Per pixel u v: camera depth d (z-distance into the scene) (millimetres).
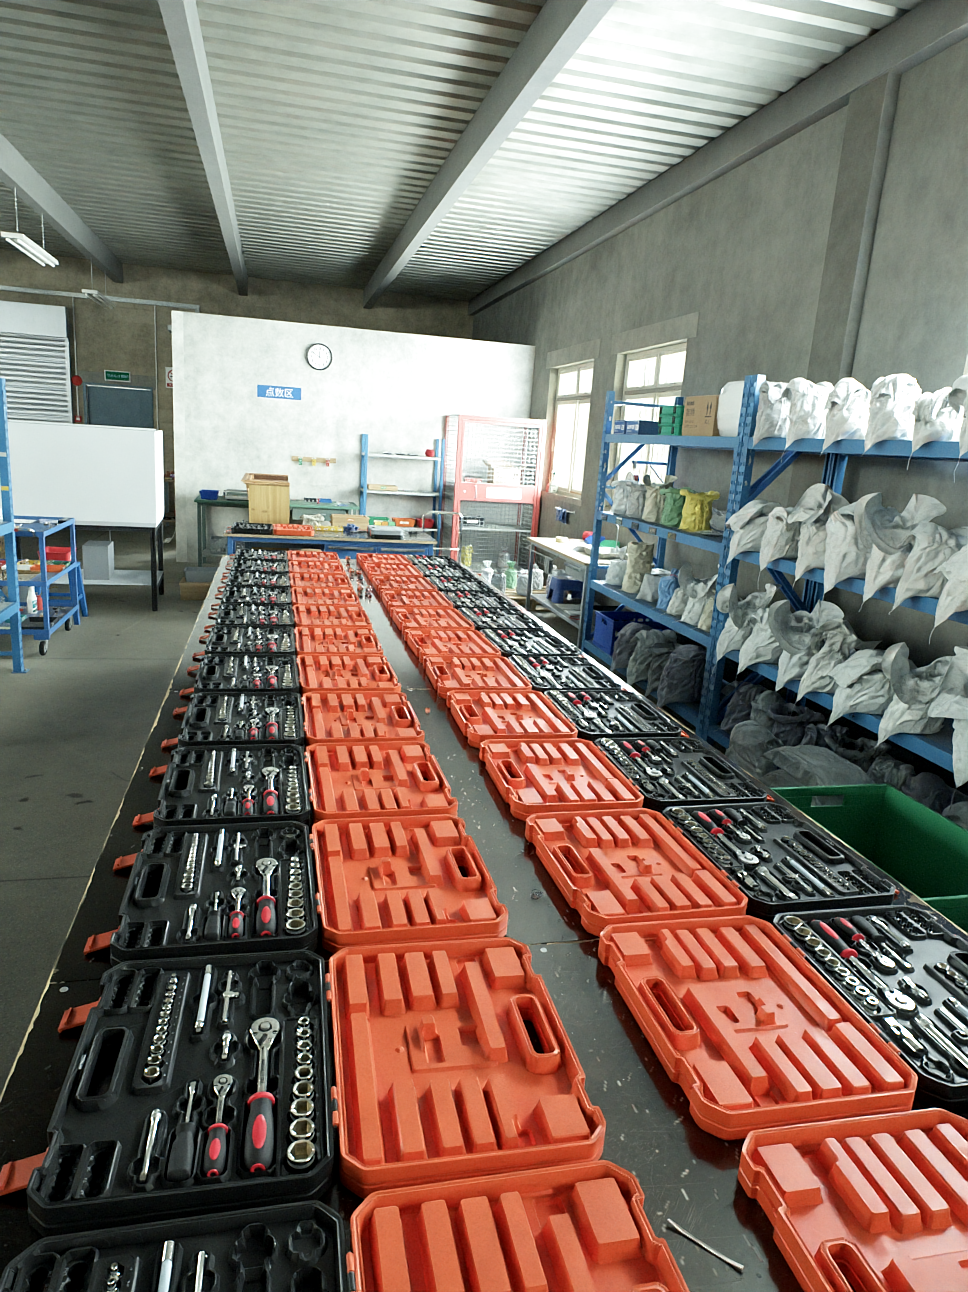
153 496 7002
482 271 10981
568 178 6942
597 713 2719
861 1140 1066
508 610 4266
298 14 4500
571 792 2071
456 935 1476
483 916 1510
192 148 6829
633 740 2486
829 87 4637
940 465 3968
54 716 4582
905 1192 1009
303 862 1661
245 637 3411
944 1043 1257
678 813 1977
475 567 10196
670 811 2015
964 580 2866
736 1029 1281
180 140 6654
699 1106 1114
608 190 7233
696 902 1607
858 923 1561
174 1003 1235
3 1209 939
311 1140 1012
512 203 7773
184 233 9948
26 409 12281
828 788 2443
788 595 4693
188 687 2824
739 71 4820
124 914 1436
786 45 4474
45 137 6806
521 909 1616
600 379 8141
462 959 1415
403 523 10049
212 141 5772
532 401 10296
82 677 5293
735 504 4432
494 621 4030
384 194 7796
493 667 3203
